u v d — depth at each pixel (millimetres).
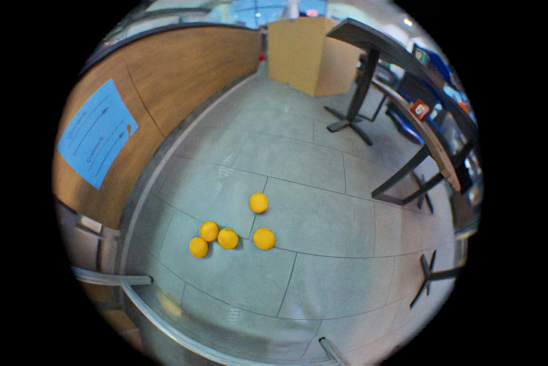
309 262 398
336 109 988
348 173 605
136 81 250
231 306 299
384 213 472
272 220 492
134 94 282
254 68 1506
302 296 324
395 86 2064
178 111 659
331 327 211
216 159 658
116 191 320
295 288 345
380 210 484
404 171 306
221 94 1119
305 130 782
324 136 756
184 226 465
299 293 332
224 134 768
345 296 295
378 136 815
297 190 559
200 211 506
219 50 702
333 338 164
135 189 482
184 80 576
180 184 578
